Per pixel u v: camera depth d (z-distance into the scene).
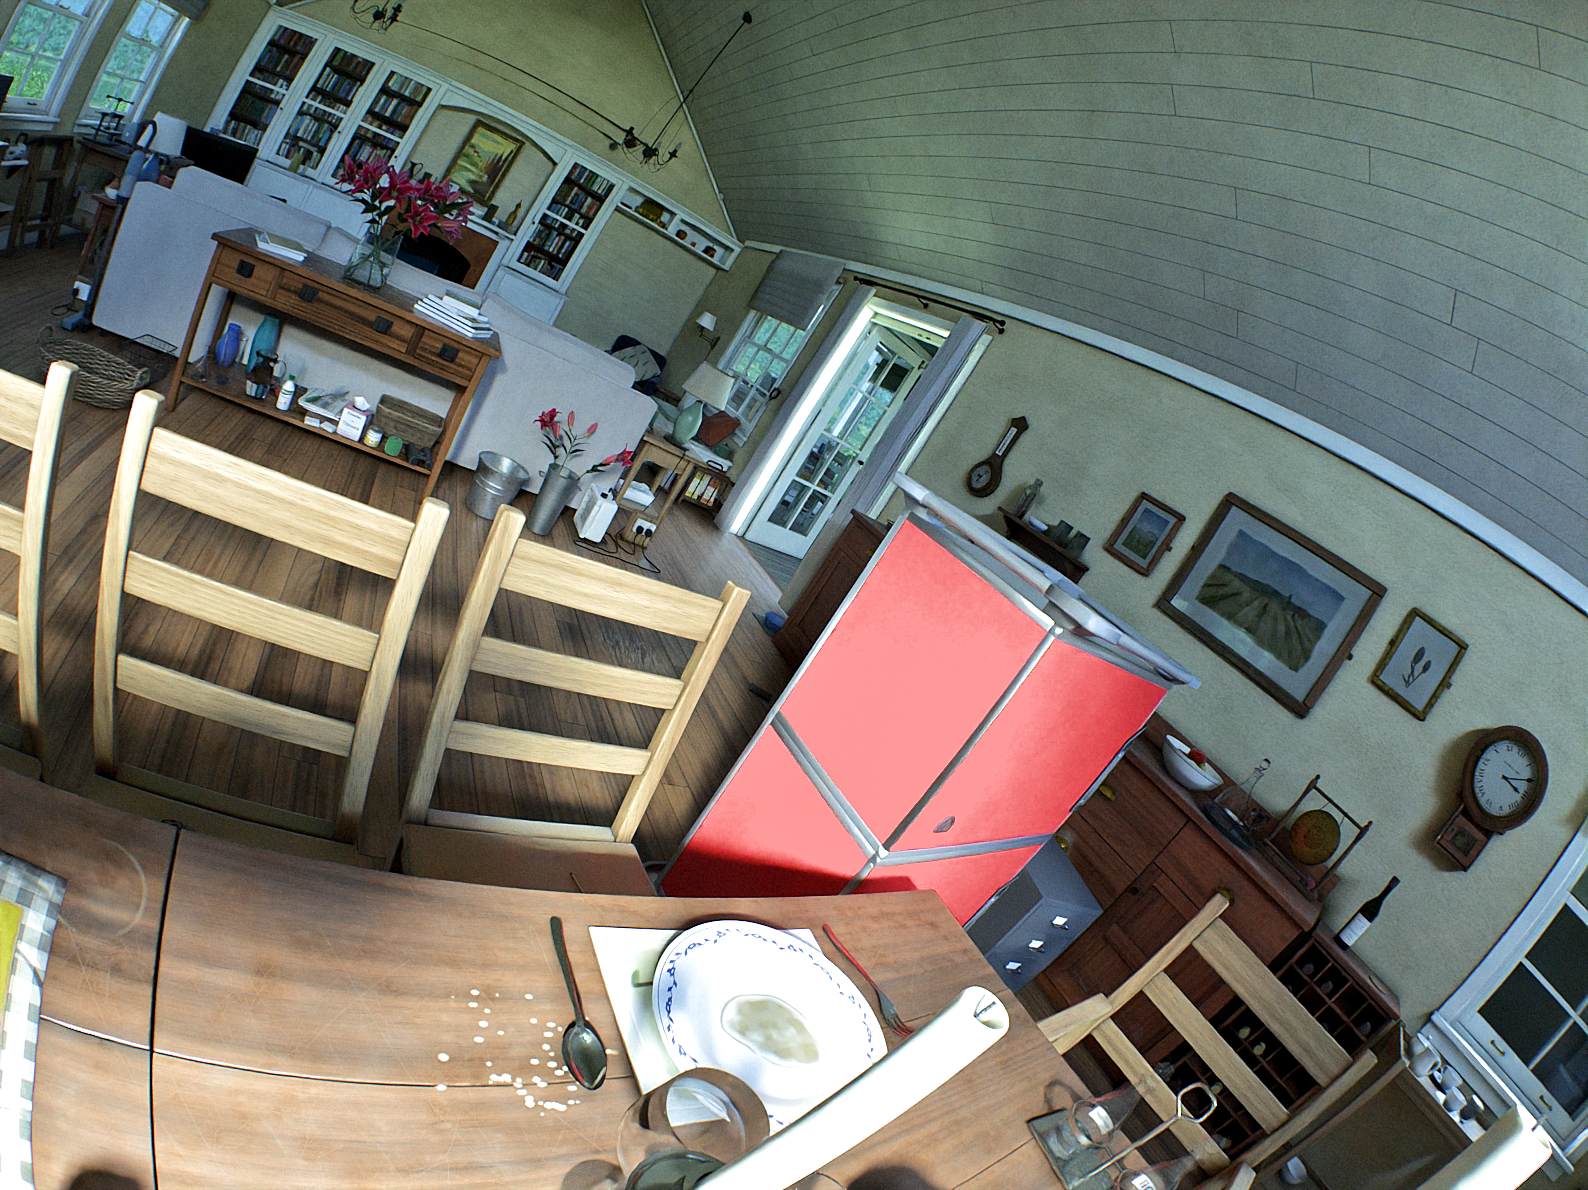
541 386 3.217
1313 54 1.290
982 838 1.275
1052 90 2.409
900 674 1.145
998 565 1.321
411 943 0.446
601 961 0.550
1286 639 2.184
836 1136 0.166
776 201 5.687
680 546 4.369
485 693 1.955
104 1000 0.206
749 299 6.401
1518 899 1.202
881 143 3.802
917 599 1.159
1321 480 2.209
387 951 0.423
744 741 2.662
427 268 2.876
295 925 0.382
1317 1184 1.244
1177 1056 1.934
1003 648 1.018
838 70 3.619
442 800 1.481
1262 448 2.440
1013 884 1.809
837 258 5.345
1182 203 2.237
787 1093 0.506
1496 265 1.152
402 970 0.418
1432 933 1.418
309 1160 0.234
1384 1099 1.275
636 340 7.076
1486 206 1.074
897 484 1.220
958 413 3.859
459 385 2.949
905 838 1.073
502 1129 0.349
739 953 0.640
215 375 2.056
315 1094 0.279
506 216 5.858
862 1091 0.165
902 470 4.054
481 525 2.927
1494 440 1.460
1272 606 2.260
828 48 3.530
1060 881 1.834
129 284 1.794
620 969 0.554
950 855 1.233
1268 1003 0.878
